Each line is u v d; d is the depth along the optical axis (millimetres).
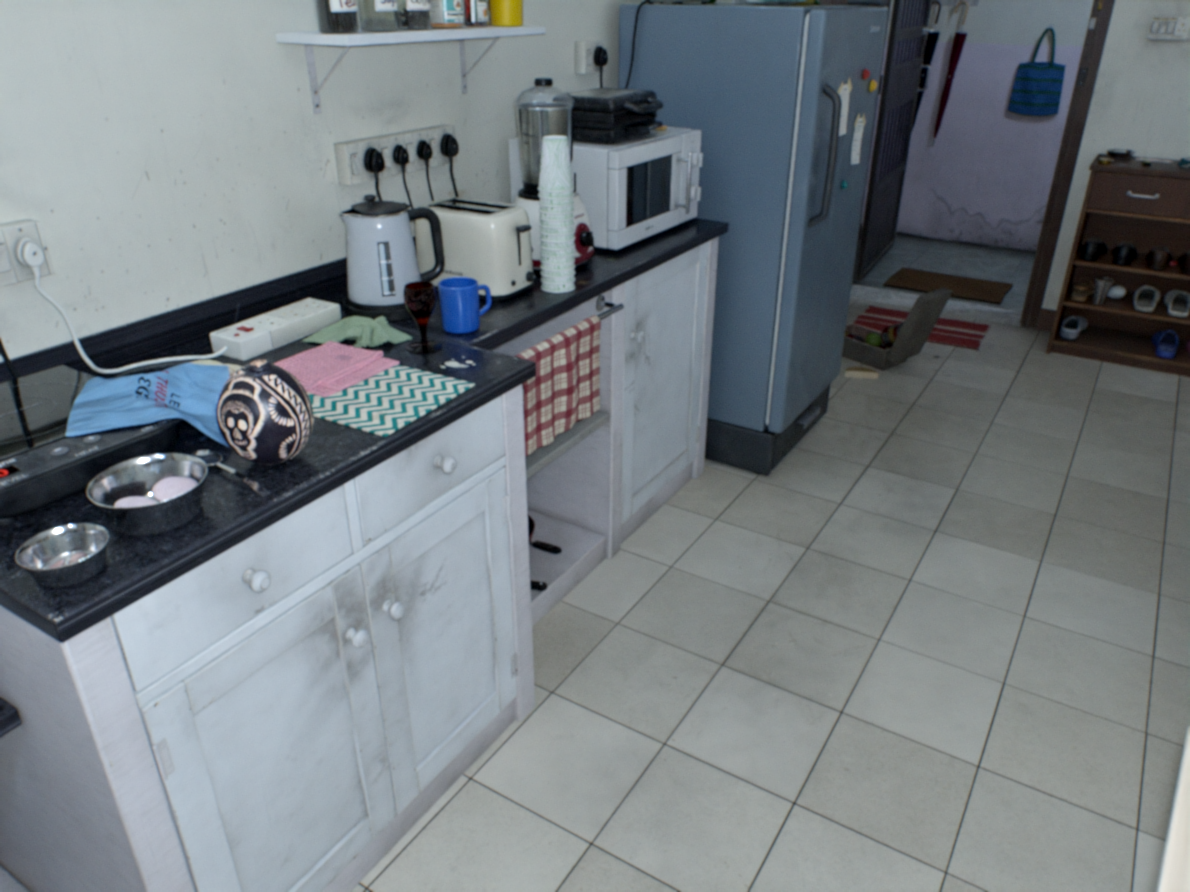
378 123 2013
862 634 2276
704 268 2636
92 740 1076
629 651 2213
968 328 4324
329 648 1404
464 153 2283
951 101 5528
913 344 3789
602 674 2139
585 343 2008
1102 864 1680
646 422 2571
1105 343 3985
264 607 1254
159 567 1059
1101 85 3822
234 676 1238
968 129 5538
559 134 2036
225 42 1650
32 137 1410
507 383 1583
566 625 2303
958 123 5555
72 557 1055
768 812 1782
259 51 1714
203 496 1204
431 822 1757
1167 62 3672
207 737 1233
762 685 2108
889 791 1830
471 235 1902
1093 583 2477
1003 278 5104
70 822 1266
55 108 1428
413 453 1451
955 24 5356
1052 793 1828
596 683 2111
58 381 1396
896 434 3305
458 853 1694
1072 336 3985
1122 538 2682
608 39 2712
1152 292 3976
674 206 2504
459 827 1747
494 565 1745
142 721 1123
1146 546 2644
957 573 2517
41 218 1451
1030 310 4317
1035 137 5362
